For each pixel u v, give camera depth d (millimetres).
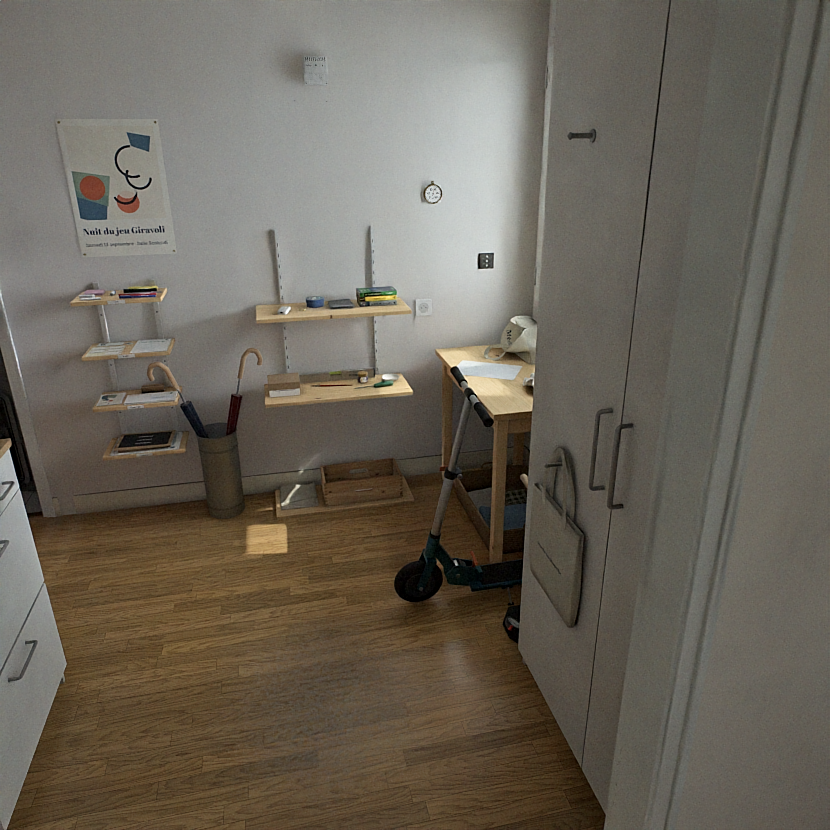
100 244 2910
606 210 1448
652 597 917
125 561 2946
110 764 1977
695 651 877
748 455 766
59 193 2804
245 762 1979
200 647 2435
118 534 3152
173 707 2176
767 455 788
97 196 2839
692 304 770
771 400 759
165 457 3334
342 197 3071
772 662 931
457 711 2150
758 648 913
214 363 3217
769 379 748
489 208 3247
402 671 2316
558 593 1839
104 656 2397
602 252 1483
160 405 2996
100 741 2054
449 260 3297
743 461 768
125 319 3049
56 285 2931
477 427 3681
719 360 732
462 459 3720
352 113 2950
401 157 3066
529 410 2603
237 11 2712
